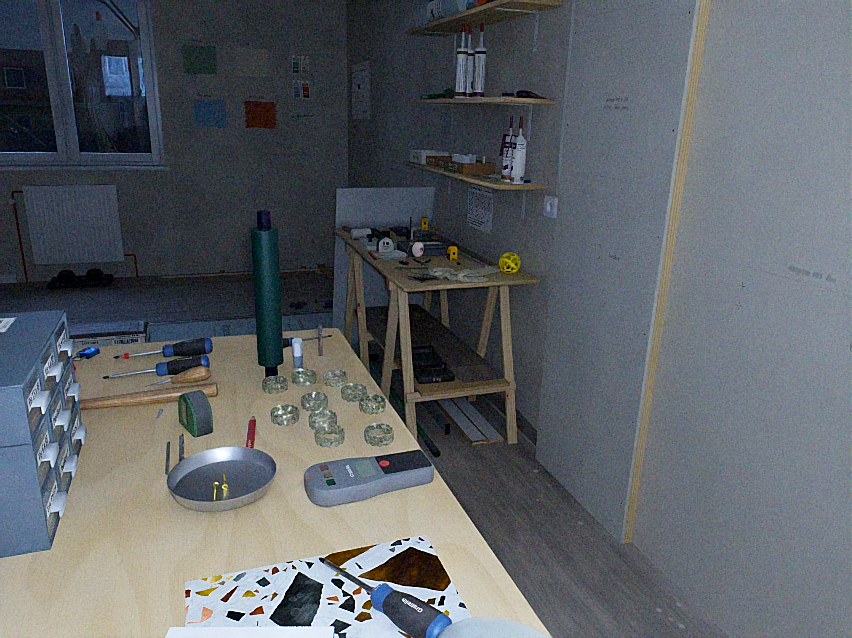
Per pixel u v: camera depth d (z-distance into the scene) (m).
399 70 4.196
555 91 2.460
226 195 5.495
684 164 1.838
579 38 2.204
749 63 1.612
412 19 3.889
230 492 0.921
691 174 1.828
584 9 2.164
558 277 2.453
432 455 2.753
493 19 2.765
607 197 2.125
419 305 4.030
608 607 1.928
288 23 5.260
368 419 1.173
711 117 1.742
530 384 2.836
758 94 1.594
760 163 1.604
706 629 1.856
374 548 0.827
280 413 1.179
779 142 1.548
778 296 1.585
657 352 2.013
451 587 0.763
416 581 0.771
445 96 3.297
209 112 5.260
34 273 5.184
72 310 4.506
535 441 2.832
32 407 0.780
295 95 5.440
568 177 2.335
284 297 4.965
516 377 2.959
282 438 1.097
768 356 1.627
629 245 2.037
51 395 0.885
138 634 0.683
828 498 1.499
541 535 2.250
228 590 0.748
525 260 2.790
